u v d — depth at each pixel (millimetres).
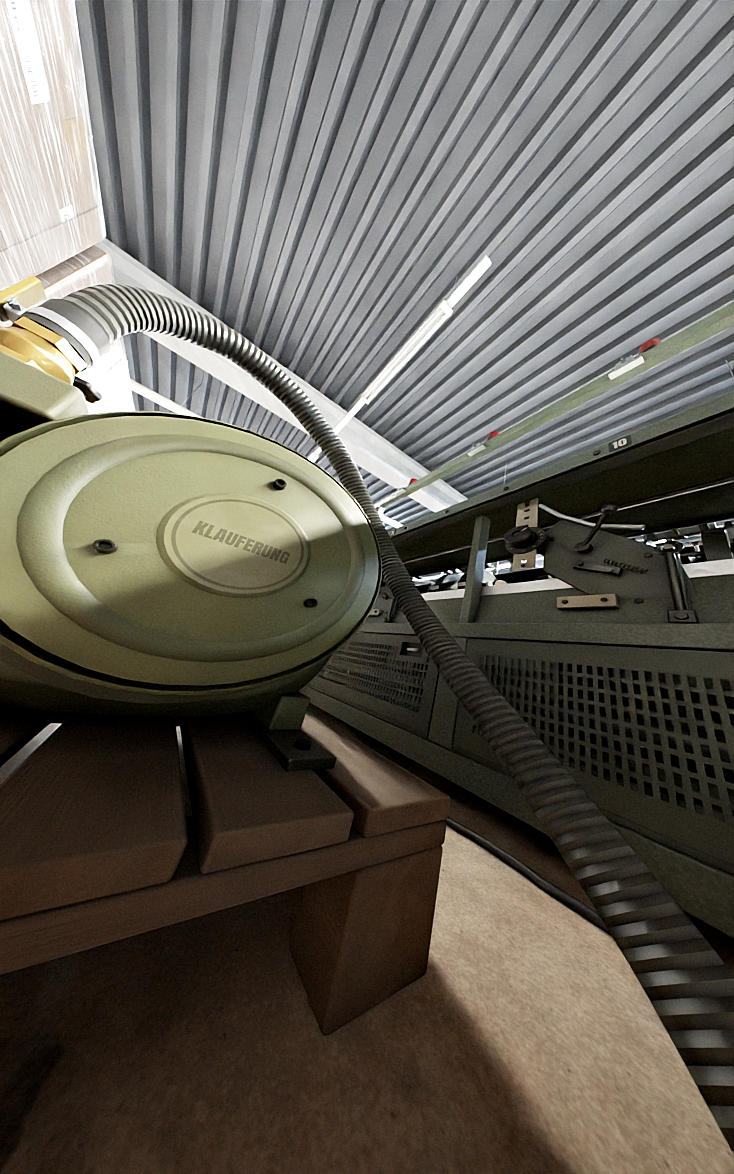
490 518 876
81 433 163
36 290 260
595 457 555
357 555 259
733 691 317
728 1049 108
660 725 346
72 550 151
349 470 498
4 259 458
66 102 420
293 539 224
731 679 322
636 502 622
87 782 175
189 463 193
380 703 729
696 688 339
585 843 168
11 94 368
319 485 250
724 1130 101
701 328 957
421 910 212
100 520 160
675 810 309
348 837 191
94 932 120
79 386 314
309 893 214
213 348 372
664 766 329
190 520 184
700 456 542
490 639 591
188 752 264
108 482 165
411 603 410
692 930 137
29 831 131
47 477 149
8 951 107
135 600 162
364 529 274
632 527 516
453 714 561
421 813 229
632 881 151
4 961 106
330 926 189
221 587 187
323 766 259
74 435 161
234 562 195
